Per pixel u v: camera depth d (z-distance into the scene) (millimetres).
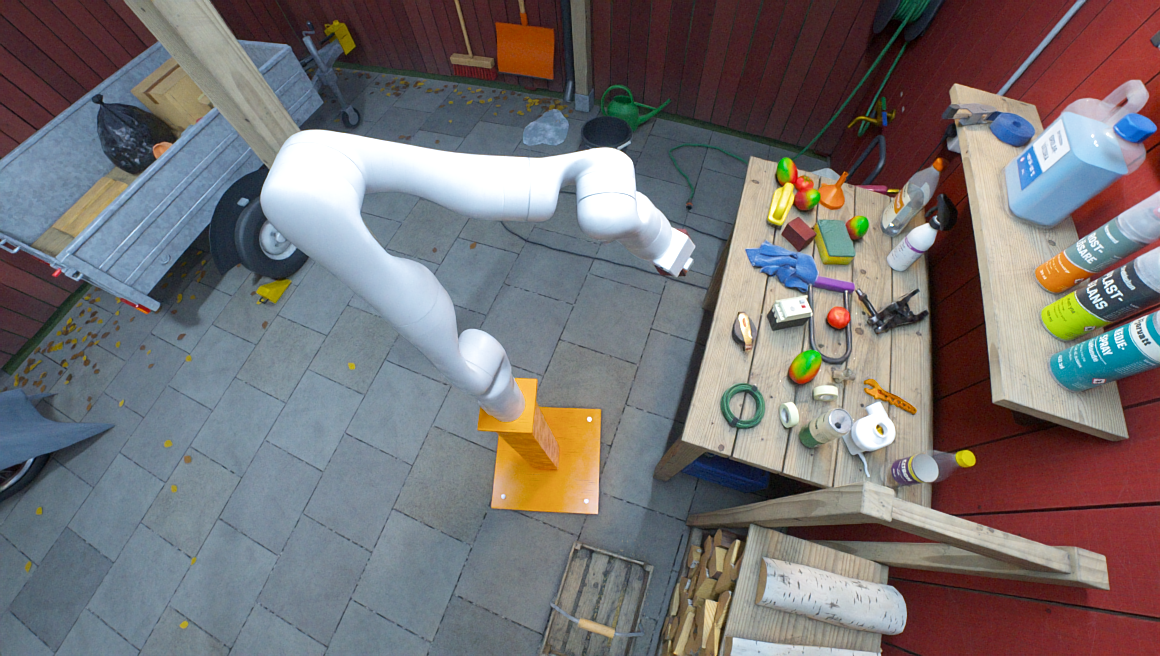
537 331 2013
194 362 1989
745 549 869
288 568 1551
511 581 1535
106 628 1434
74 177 1857
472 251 2238
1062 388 515
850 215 1176
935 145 1230
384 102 2917
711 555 1131
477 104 2839
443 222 2340
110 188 1869
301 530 1620
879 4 1582
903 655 751
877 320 981
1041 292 587
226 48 665
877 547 851
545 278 2145
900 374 950
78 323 2129
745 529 1594
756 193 1217
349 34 2628
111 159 1837
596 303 2072
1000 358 539
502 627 1461
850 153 2090
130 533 1605
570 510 1642
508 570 1554
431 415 1842
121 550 1573
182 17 587
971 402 808
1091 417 494
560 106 2782
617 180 436
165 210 1591
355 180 382
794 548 863
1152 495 441
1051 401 507
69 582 1510
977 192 685
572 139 2621
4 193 1630
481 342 720
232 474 1726
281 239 2042
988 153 733
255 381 1933
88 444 1793
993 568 556
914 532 520
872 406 832
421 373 1932
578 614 1456
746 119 2476
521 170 410
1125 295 452
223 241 1787
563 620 1448
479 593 1516
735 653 740
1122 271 455
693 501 1653
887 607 758
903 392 930
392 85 3016
